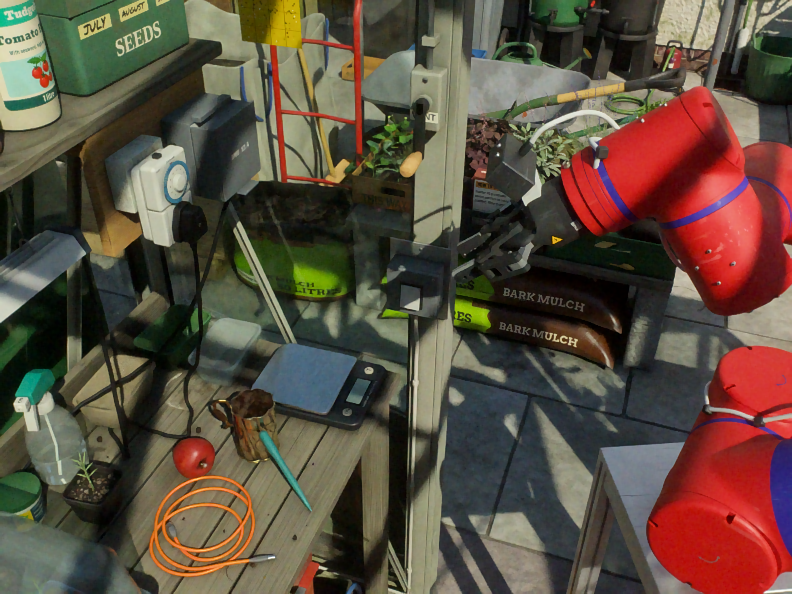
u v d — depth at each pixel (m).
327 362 1.490
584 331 2.717
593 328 2.732
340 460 1.332
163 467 1.315
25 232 1.376
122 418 1.245
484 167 2.636
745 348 1.163
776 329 2.931
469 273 0.949
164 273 1.671
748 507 0.929
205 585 1.137
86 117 1.001
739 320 2.973
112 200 1.072
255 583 1.140
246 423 1.271
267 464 1.323
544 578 2.066
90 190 1.045
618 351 2.817
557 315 2.752
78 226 1.359
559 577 2.069
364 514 1.712
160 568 1.159
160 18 1.151
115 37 1.072
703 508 0.941
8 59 0.907
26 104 0.942
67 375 1.393
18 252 0.988
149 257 1.600
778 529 0.906
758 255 0.813
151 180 1.035
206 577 1.147
